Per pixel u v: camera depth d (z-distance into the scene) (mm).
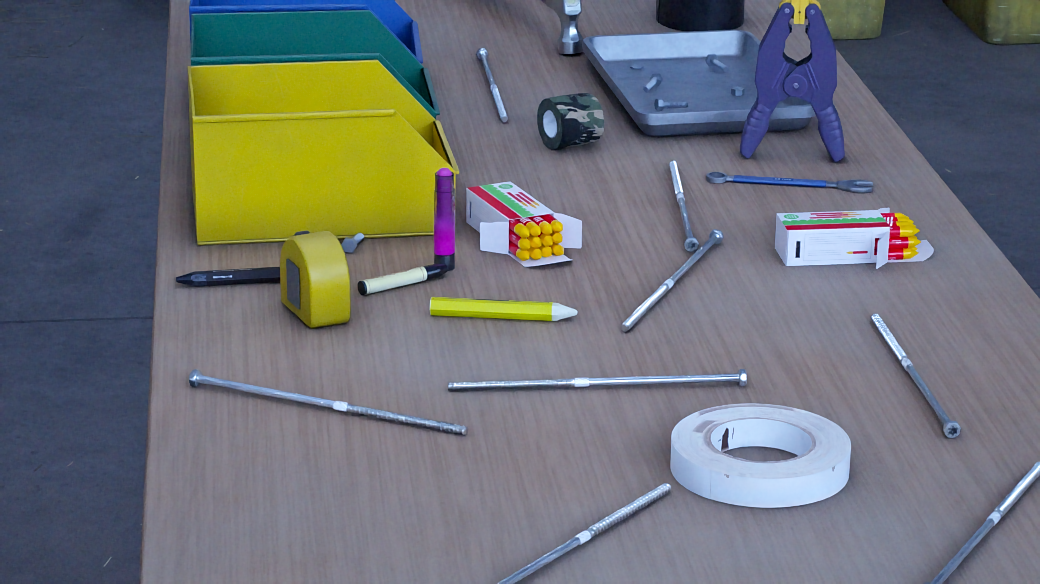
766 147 2629
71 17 6217
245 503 1852
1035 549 1796
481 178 2529
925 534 1816
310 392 2039
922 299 2238
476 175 2537
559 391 2045
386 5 2825
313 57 2485
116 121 5452
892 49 6022
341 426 1979
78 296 4512
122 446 3934
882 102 5630
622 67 2888
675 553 1786
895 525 1829
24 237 4787
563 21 2923
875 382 2068
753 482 1845
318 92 2471
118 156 5234
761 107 2569
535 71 2874
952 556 1785
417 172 2350
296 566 1762
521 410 2010
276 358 2102
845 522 1833
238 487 1877
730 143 2640
